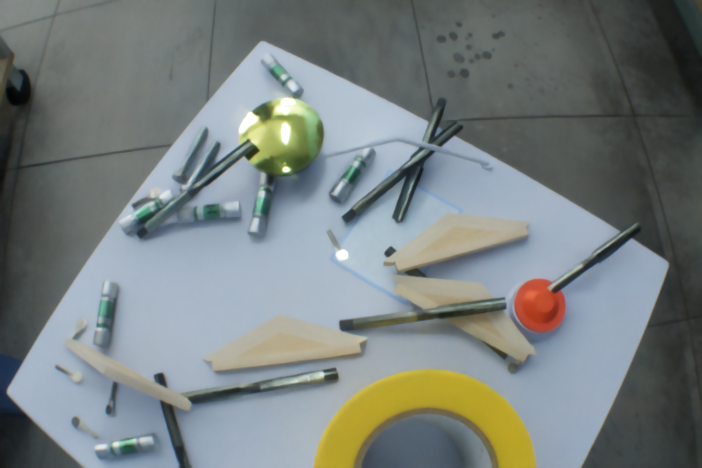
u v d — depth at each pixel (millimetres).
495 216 472
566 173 972
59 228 924
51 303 876
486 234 454
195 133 496
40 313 869
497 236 454
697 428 814
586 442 407
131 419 409
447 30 1076
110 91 1023
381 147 492
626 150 992
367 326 429
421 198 474
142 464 397
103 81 1032
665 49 1086
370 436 316
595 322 441
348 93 511
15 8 1121
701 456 796
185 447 403
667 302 891
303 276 452
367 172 484
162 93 1019
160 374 415
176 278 449
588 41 1081
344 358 430
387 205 472
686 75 1063
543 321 425
